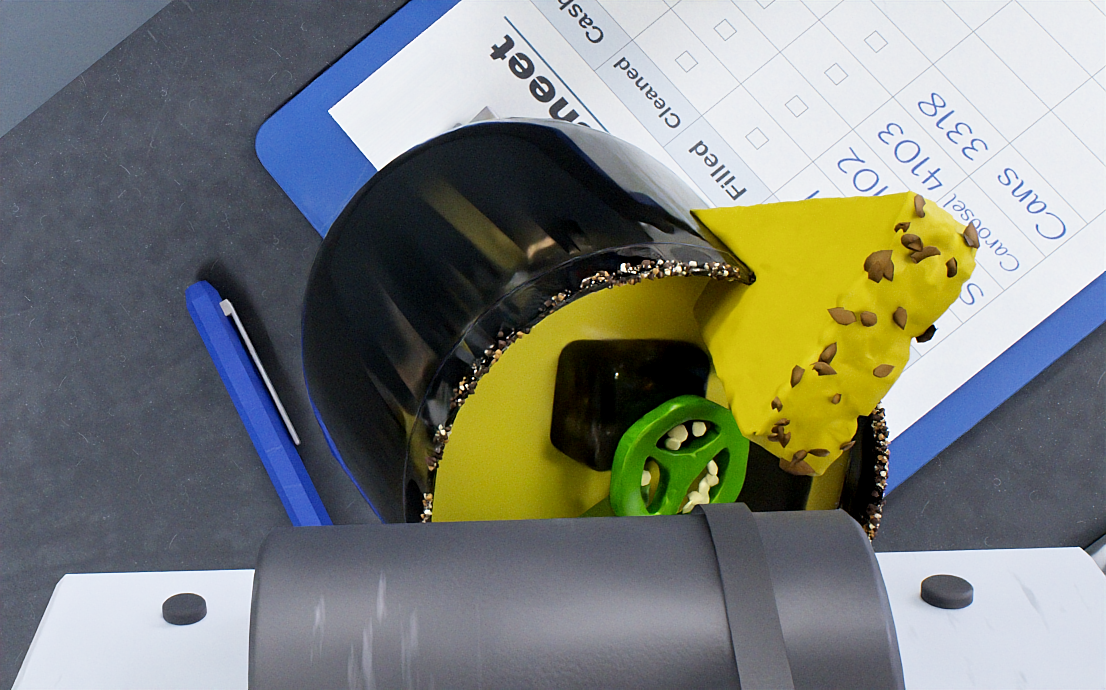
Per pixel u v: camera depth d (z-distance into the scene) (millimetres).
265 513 432
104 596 238
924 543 401
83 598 238
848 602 182
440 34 438
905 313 243
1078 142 403
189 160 449
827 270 251
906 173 410
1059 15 409
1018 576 216
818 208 261
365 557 198
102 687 215
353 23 446
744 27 423
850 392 247
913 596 214
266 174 445
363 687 187
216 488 435
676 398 277
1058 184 403
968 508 400
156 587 238
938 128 410
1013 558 220
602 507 288
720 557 188
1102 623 204
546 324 280
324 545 202
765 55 421
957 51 412
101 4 424
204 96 451
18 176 458
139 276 447
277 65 449
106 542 438
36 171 457
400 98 437
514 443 285
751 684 175
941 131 410
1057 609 208
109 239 450
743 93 421
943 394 401
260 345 438
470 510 288
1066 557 219
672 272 266
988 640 203
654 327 282
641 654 183
